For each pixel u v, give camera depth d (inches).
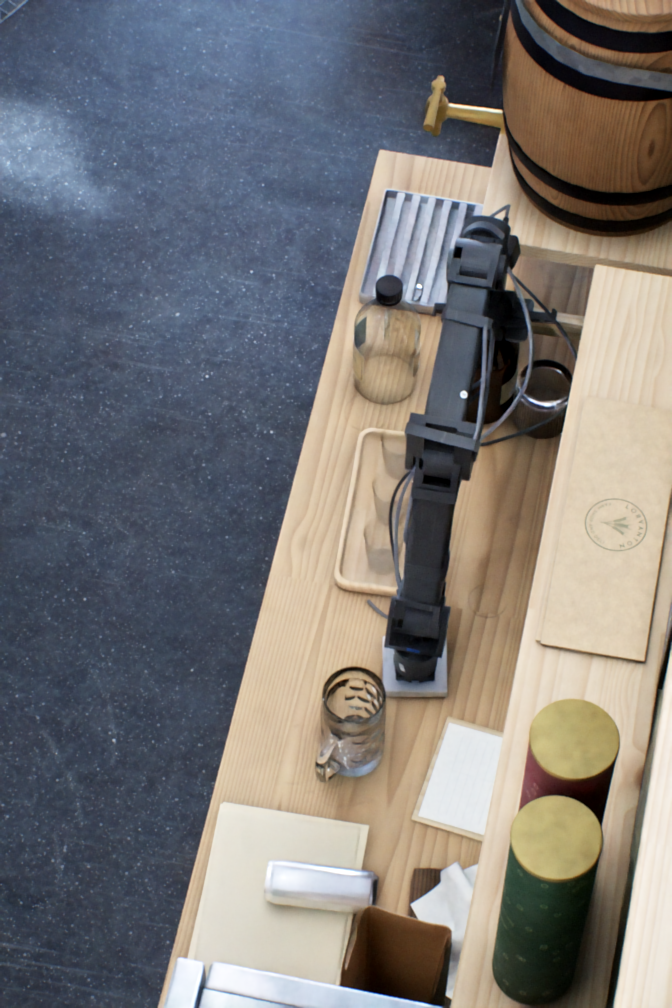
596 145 138.73
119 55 215.86
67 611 187.68
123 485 193.43
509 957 113.00
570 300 158.57
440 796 140.58
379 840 139.40
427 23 217.99
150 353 199.82
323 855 138.48
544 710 108.89
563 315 153.07
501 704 143.81
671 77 133.71
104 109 212.75
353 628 146.30
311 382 198.49
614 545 128.57
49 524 191.58
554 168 142.01
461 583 147.91
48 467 194.22
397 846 139.22
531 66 137.71
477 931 118.04
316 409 154.17
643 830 98.74
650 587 127.31
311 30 217.48
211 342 200.41
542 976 113.28
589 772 107.37
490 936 117.91
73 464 194.38
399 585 141.32
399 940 125.18
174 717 183.19
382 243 160.57
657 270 145.83
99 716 183.19
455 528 149.85
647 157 139.30
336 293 202.99
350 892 135.01
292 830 139.24
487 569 148.41
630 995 95.15
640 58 133.80
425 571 138.41
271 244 205.50
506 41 140.69
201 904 136.95
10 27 217.41
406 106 213.16
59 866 177.08
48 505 192.45
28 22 217.72
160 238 205.74
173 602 188.14
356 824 139.46
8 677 184.78
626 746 123.06
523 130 141.89
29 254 204.80
